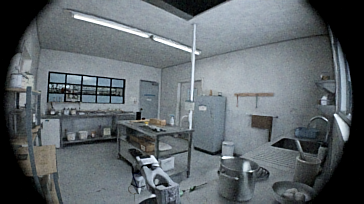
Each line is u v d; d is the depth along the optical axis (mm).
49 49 3303
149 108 5244
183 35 2669
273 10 1693
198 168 2610
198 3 549
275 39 2553
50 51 3324
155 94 5378
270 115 2761
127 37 2803
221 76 3605
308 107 2291
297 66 2418
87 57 3913
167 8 518
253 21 2026
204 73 4001
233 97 3358
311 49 2234
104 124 4300
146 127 2282
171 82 5064
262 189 676
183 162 2861
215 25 2242
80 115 3456
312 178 635
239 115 3238
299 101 2398
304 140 1660
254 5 1646
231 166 746
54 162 1253
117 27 2207
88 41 2969
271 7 1636
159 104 5514
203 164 2791
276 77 2690
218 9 1808
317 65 2181
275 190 620
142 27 2389
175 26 2336
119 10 1875
